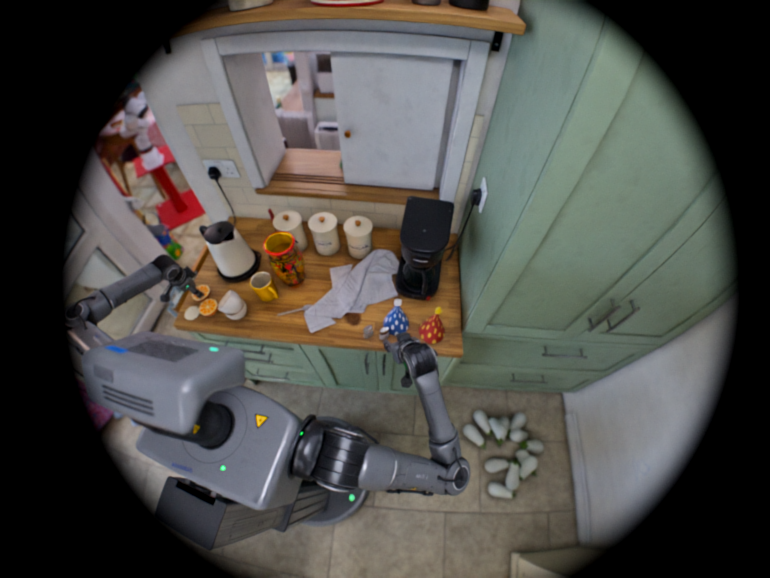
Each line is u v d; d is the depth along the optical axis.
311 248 1.329
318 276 1.246
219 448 0.469
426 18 0.589
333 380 1.580
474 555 1.391
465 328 1.102
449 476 0.675
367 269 1.262
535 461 1.543
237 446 0.474
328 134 2.707
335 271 1.262
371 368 1.356
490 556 1.387
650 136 0.454
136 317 2.054
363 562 1.357
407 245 0.956
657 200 0.563
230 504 0.465
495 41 0.761
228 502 0.467
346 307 1.148
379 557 1.375
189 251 2.429
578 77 0.418
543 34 0.540
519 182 0.668
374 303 1.183
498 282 0.841
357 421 1.765
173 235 2.525
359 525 1.459
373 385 1.603
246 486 0.441
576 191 0.573
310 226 1.198
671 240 0.641
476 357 1.360
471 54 0.791
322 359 1.302
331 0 0.566
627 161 0.502
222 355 0.377
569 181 0.547
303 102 2.658
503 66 0.819
